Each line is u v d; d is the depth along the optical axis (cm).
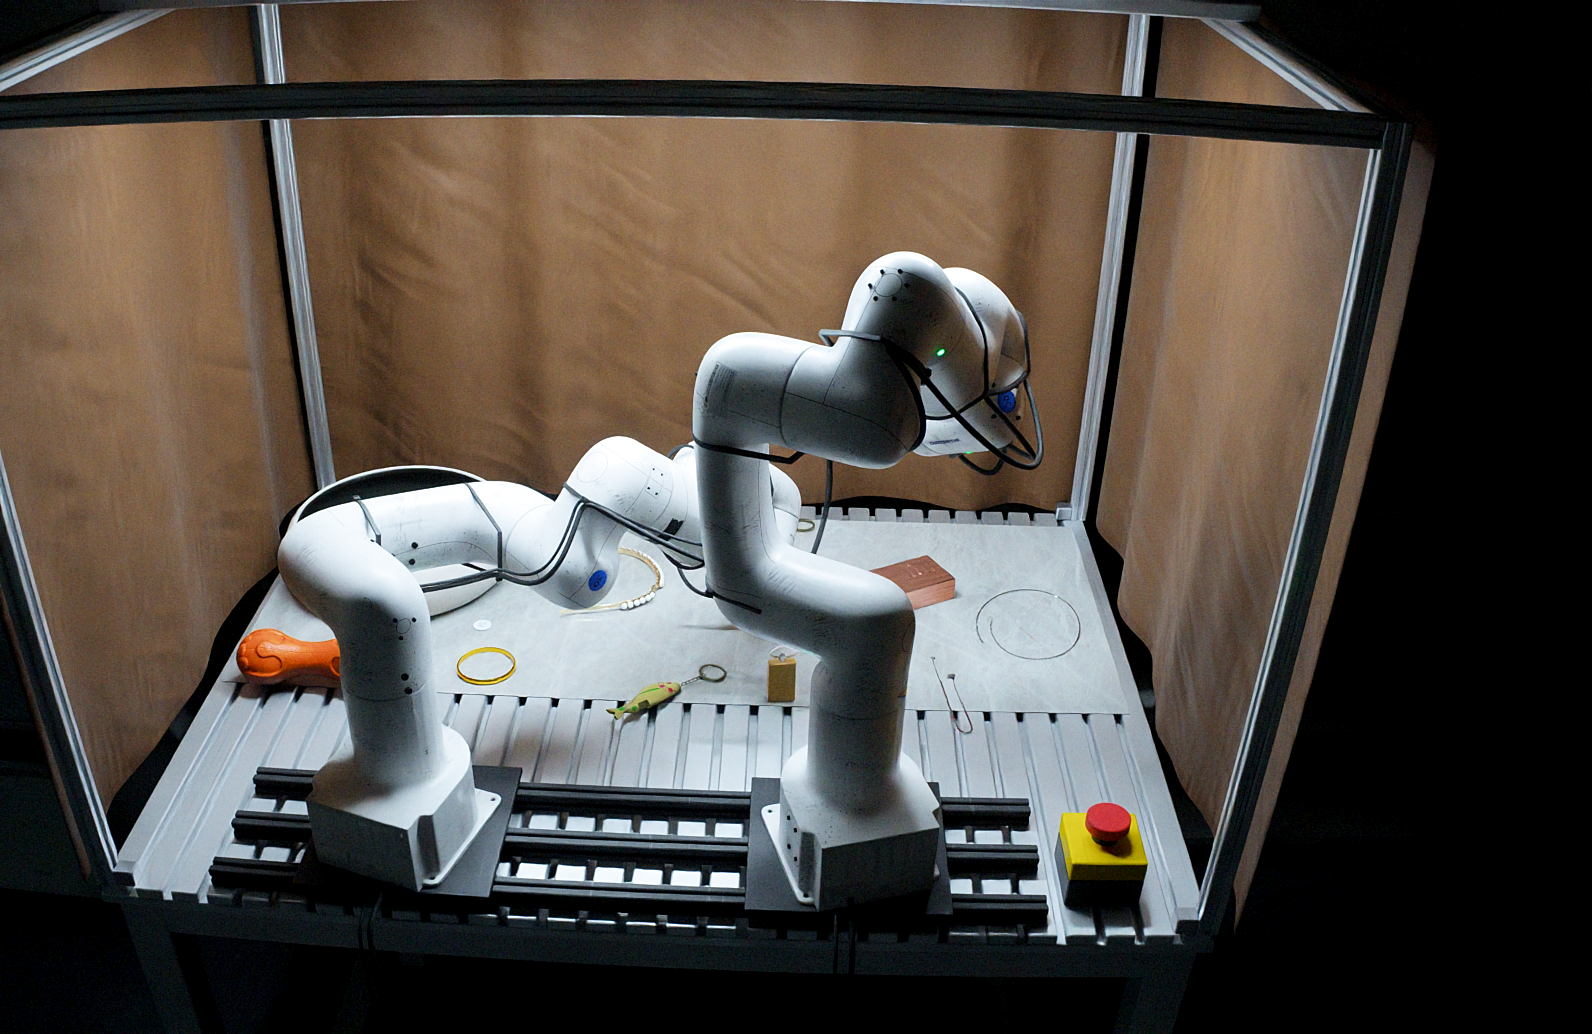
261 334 170.0
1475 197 225.1
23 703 215.1
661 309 174.5
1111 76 156.7
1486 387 242.6
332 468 185.2
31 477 114.6
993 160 162.6
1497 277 232.0
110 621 129.9
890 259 101.9
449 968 228.9
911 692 150.2
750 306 174.4
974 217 166.5
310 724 144.2
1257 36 108.2
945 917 118.3
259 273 167.8
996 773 140.5
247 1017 217.6
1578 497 245.8
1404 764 248.7
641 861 127.1
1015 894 121.1
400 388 181.0
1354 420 93.8
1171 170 151.0
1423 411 236.4
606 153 165.7
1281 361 112.4
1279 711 106.3
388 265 172.8
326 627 159.6
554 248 171.0
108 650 130.0
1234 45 125.4
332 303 177.2
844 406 98.7
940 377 107.4
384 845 118.1
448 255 171.4
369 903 122.0
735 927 120.5
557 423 182.8
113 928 233.1
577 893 121.0
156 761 259.3
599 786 133.6
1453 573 207.9
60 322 117.3
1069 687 150.9
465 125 163.9
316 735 142.6
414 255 171.4
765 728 144.9
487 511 129.5
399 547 126.3
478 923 121.5
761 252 170.5
